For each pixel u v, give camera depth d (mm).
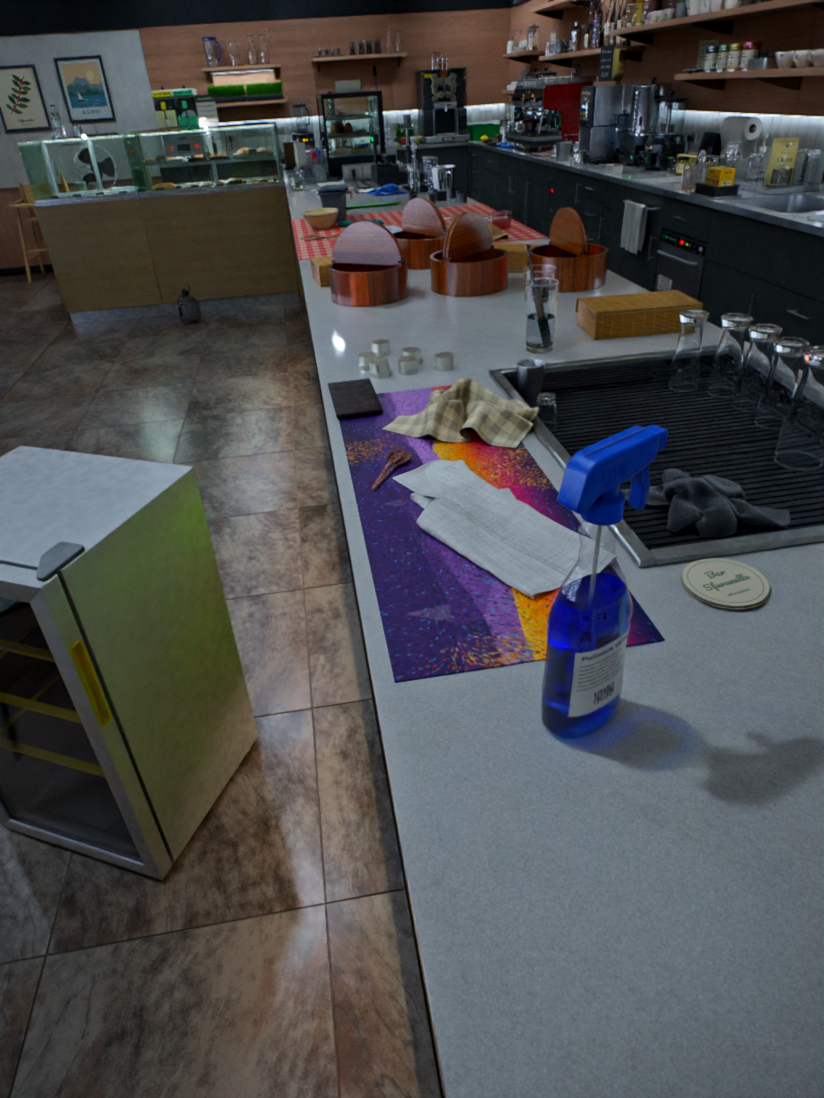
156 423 3967
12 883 1654
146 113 7183
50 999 1433
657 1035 453
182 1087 1293
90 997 1433
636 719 675
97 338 5475
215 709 1740
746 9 3330
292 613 2455
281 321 5596
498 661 749
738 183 3542
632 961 491
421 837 581
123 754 1429
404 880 1502
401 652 769
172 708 1568
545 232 5455
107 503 1402
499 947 504
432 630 797
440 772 635
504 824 587
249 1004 1406
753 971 482
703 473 1177
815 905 517
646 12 4264
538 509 1007
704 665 731
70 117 7081
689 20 3785
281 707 2083
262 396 4231
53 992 1445
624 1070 438
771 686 701
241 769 1899
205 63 7027
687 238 3538
